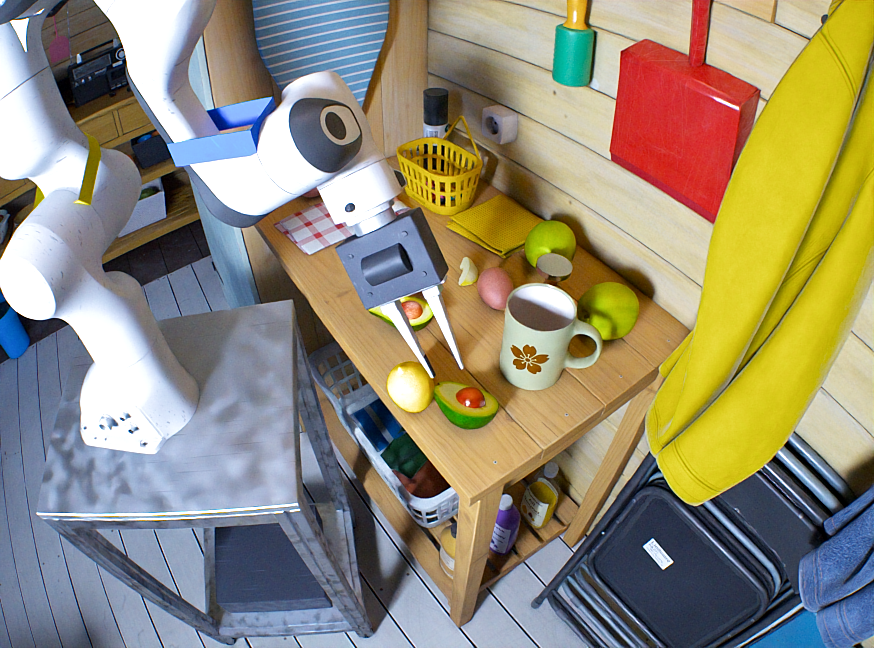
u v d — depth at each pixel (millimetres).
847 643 412
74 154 437
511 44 915
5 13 242
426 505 1169
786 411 506
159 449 670
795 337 460
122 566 744
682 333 854
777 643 782
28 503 1416
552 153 973
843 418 624
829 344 451
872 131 340
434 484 1458
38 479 1497
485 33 956
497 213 1072
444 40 1072
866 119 343
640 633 1242
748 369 521
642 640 1197
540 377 749
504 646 1244
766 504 687
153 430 659
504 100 1013
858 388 585
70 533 616
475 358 813
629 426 1013
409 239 607
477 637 1265
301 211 1087
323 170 495
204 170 501
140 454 662
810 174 401
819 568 499
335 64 992
